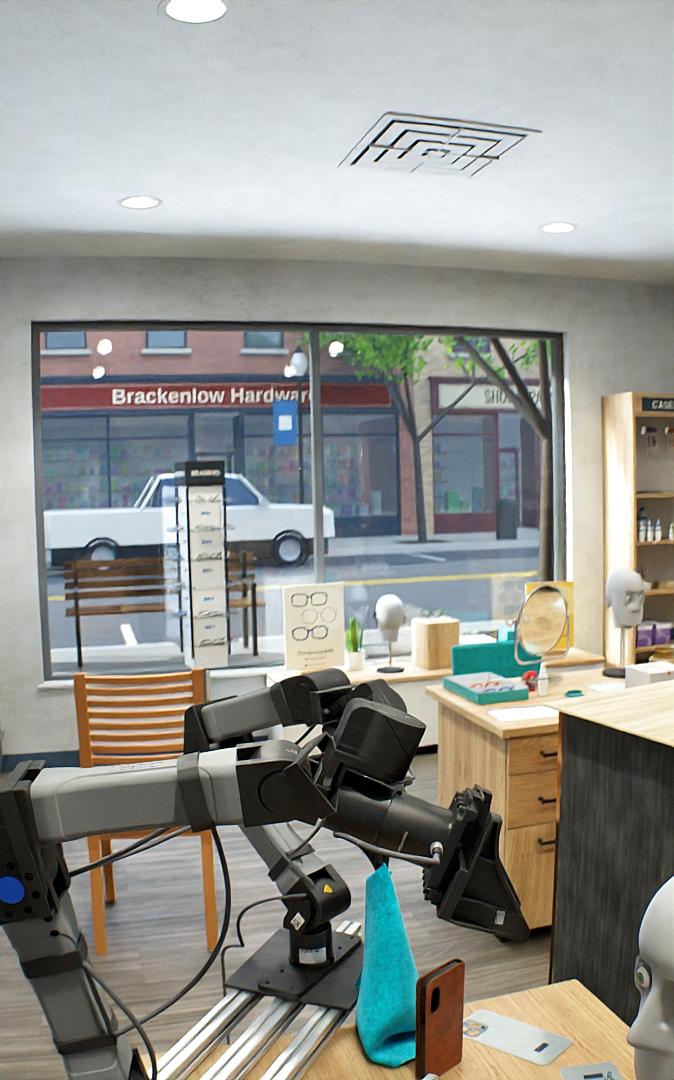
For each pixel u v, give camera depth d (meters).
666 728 1.429
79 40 2.306
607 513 5.698
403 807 0.816
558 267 5.343
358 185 3.778
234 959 2.879
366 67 2.593
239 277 5.042
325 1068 1.128
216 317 5.024
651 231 4.455
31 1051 2.301
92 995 0.813
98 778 0.798
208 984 2.716
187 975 2.770
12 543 4.809
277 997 1.257
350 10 2.222
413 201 4.021
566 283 5.586
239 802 0.796
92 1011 0.808
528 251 4.957
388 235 4.619
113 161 3.344
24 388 4.772
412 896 3.337
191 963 2.849
